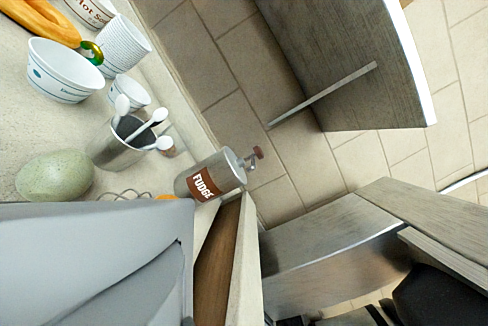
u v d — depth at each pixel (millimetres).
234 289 174
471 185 436
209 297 191
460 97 374
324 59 270
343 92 272
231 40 409
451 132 402
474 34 333
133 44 239
